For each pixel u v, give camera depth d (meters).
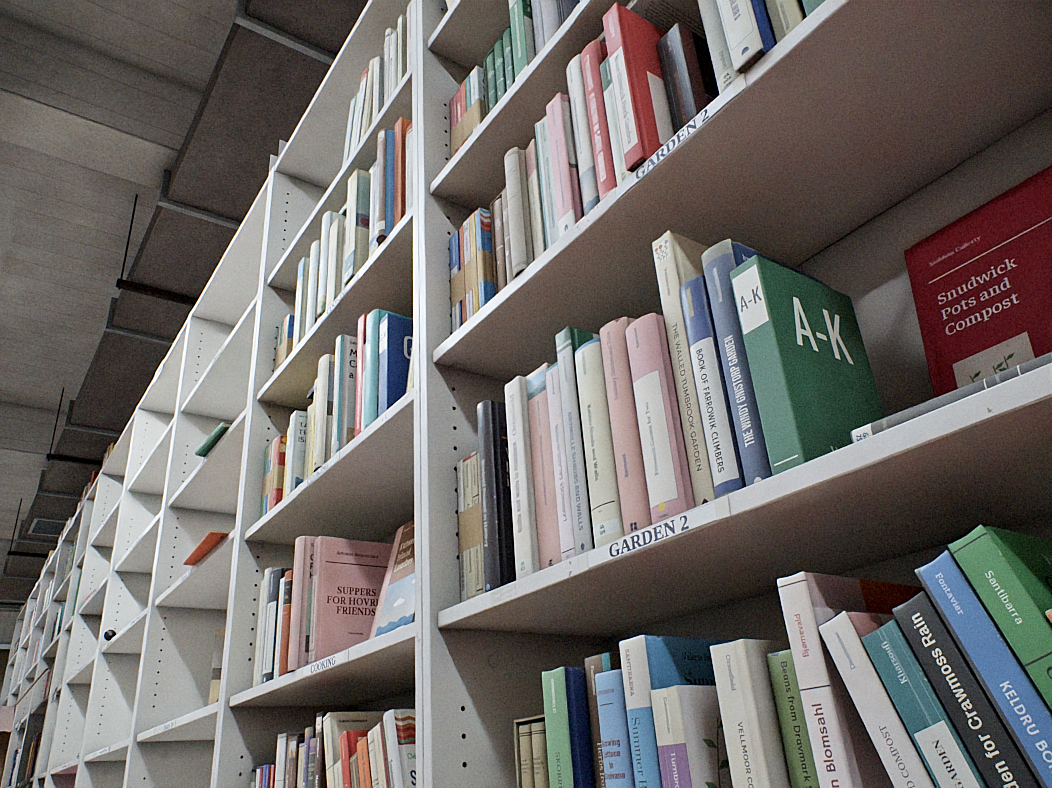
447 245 1.185
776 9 0.690
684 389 0.713
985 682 0.450
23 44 2.681
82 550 3.982
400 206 1.326
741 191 0.802
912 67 0.673
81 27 2.744
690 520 0.633
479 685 0.929
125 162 2.888
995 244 0.718
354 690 1.405
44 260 3.869
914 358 0.789
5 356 4.637
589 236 0.852
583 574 0.736
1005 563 0.455
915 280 0.779
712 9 0.749
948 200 0.793
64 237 3.726
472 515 0.975
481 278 1.076
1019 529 0.678
